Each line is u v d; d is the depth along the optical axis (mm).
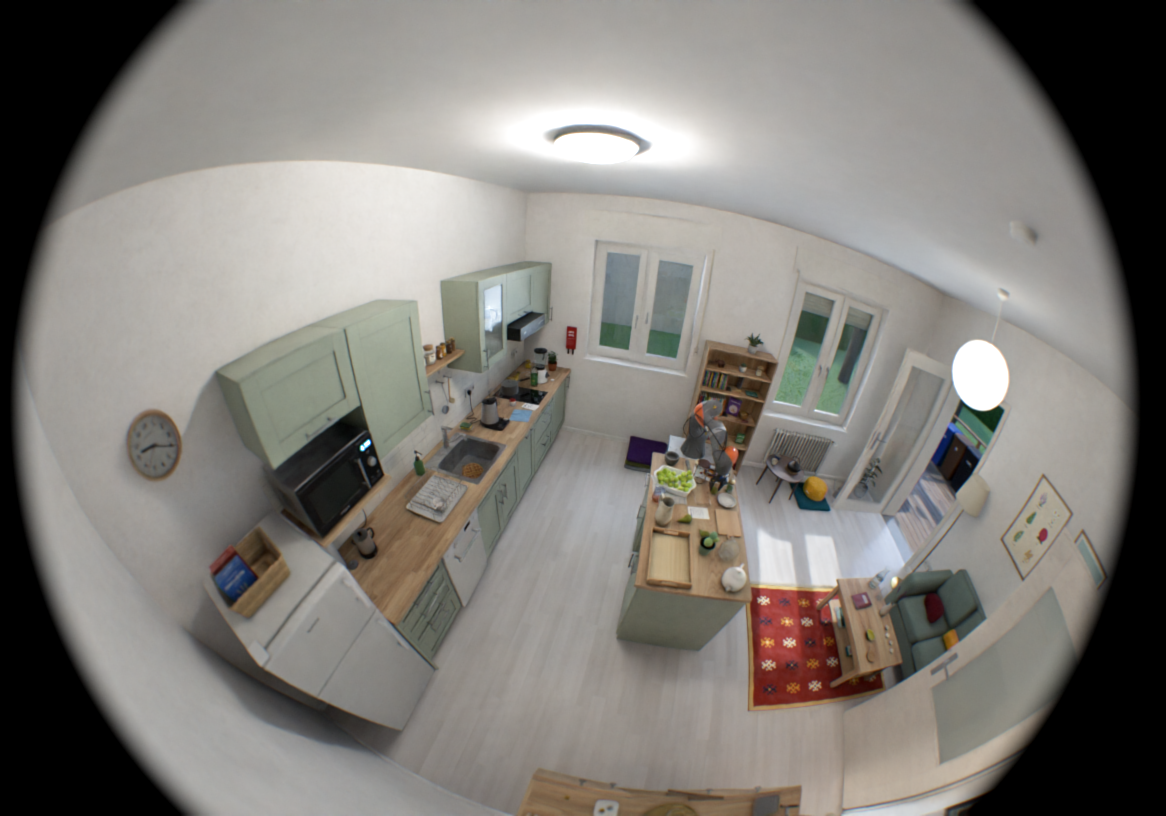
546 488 3441
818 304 2921
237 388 688
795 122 532
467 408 2927
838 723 1076
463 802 809
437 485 1983
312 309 1186
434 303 2150
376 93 498
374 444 1410
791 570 2485
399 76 444
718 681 1665
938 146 238
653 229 2977
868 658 1210
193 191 399
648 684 1702
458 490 2052
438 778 961
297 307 1097
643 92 612
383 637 1142
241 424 809
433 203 1814
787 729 1193
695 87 524
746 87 451
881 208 865
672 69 459
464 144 1160
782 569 2510
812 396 3402
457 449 2543
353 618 959
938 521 2644
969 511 1286
